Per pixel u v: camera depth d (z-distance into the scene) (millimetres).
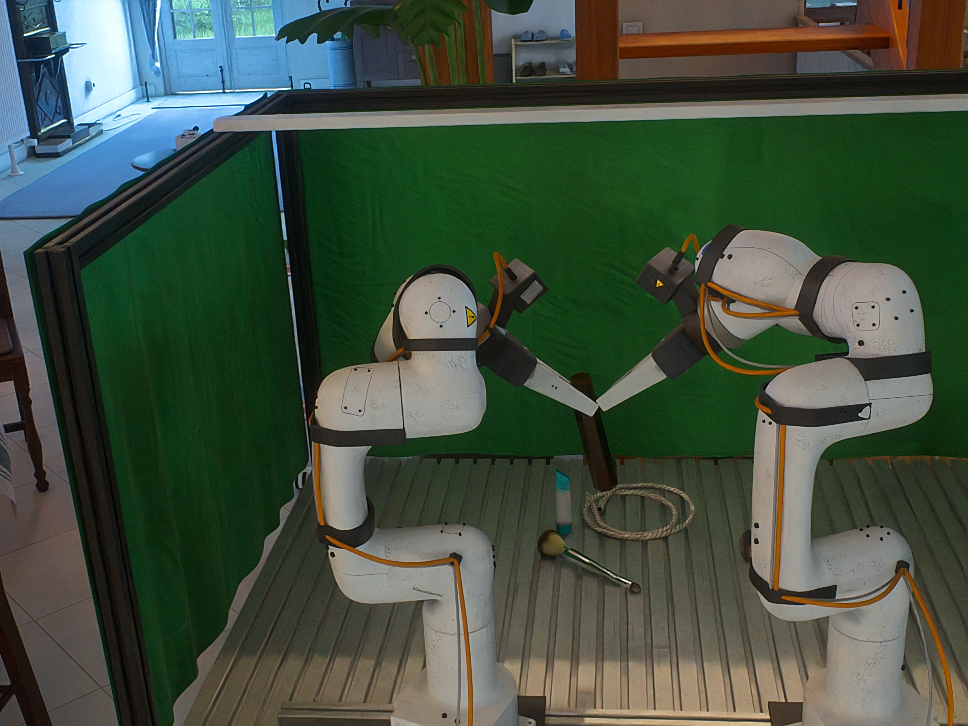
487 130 2017
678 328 1479
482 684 1382
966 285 2028
